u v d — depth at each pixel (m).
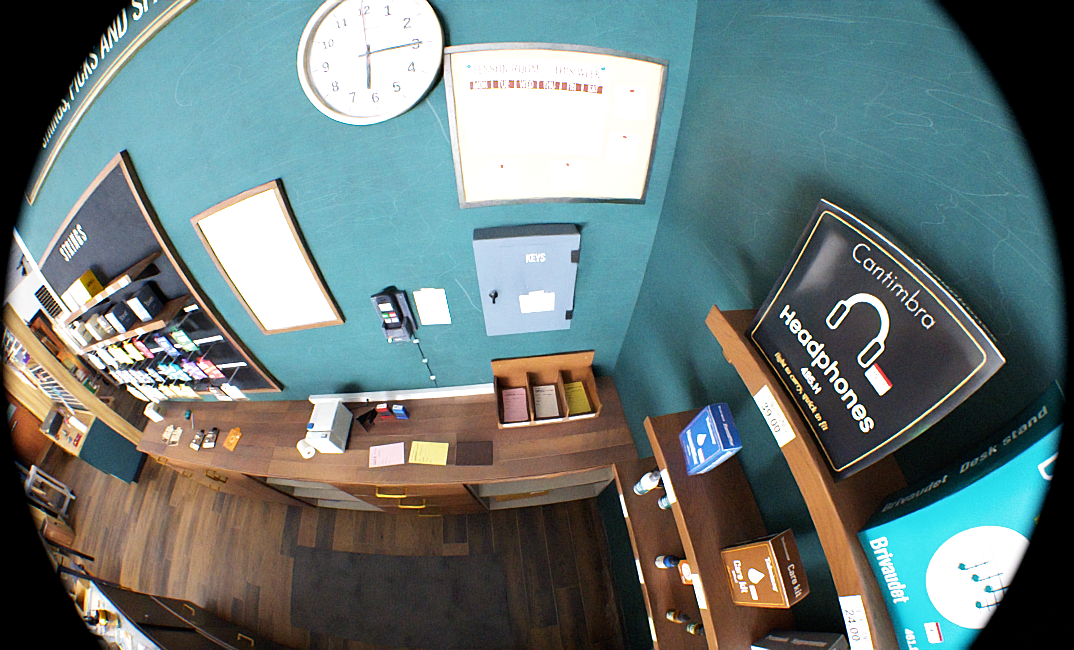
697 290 0.604
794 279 0.219
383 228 0.642
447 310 0.876
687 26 0.338
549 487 1.292
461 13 0.315
